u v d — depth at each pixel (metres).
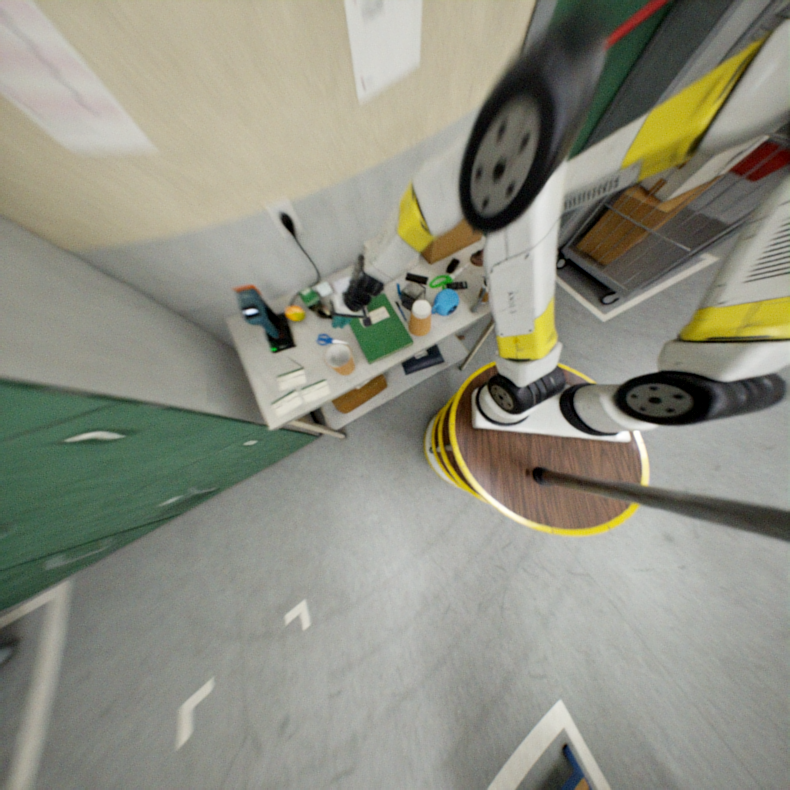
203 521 1.417
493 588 1.255
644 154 0.401
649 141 0.397
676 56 1.198
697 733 1.143
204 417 0.645
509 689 1.155
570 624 1.216
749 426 1.508
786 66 0.339
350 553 1.322
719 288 0.388
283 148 0.621
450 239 0.875
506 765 1.104
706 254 1.917
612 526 0.569
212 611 1.282
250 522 1.400
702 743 1.137
